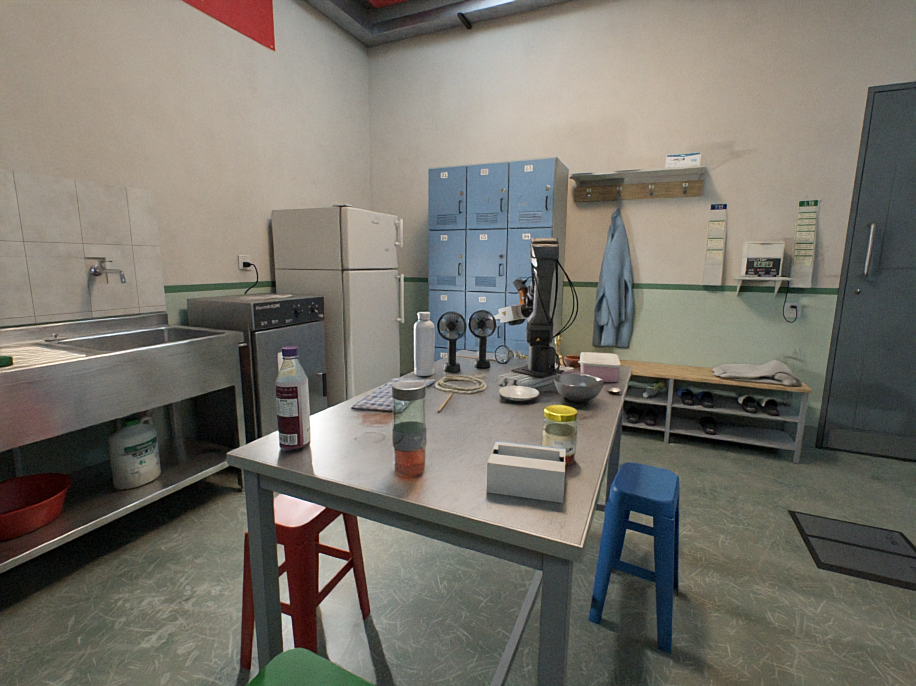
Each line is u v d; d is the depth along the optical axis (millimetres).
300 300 2424
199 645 1306
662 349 3026
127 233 2087
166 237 2260
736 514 2014
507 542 665
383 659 1266
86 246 1942
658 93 2816
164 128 2212
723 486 2266
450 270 3125
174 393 1796
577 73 2994
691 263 2878
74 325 1917
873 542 1802
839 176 2510
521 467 738
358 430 1034
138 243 2134
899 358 2518
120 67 2017
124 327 2098
